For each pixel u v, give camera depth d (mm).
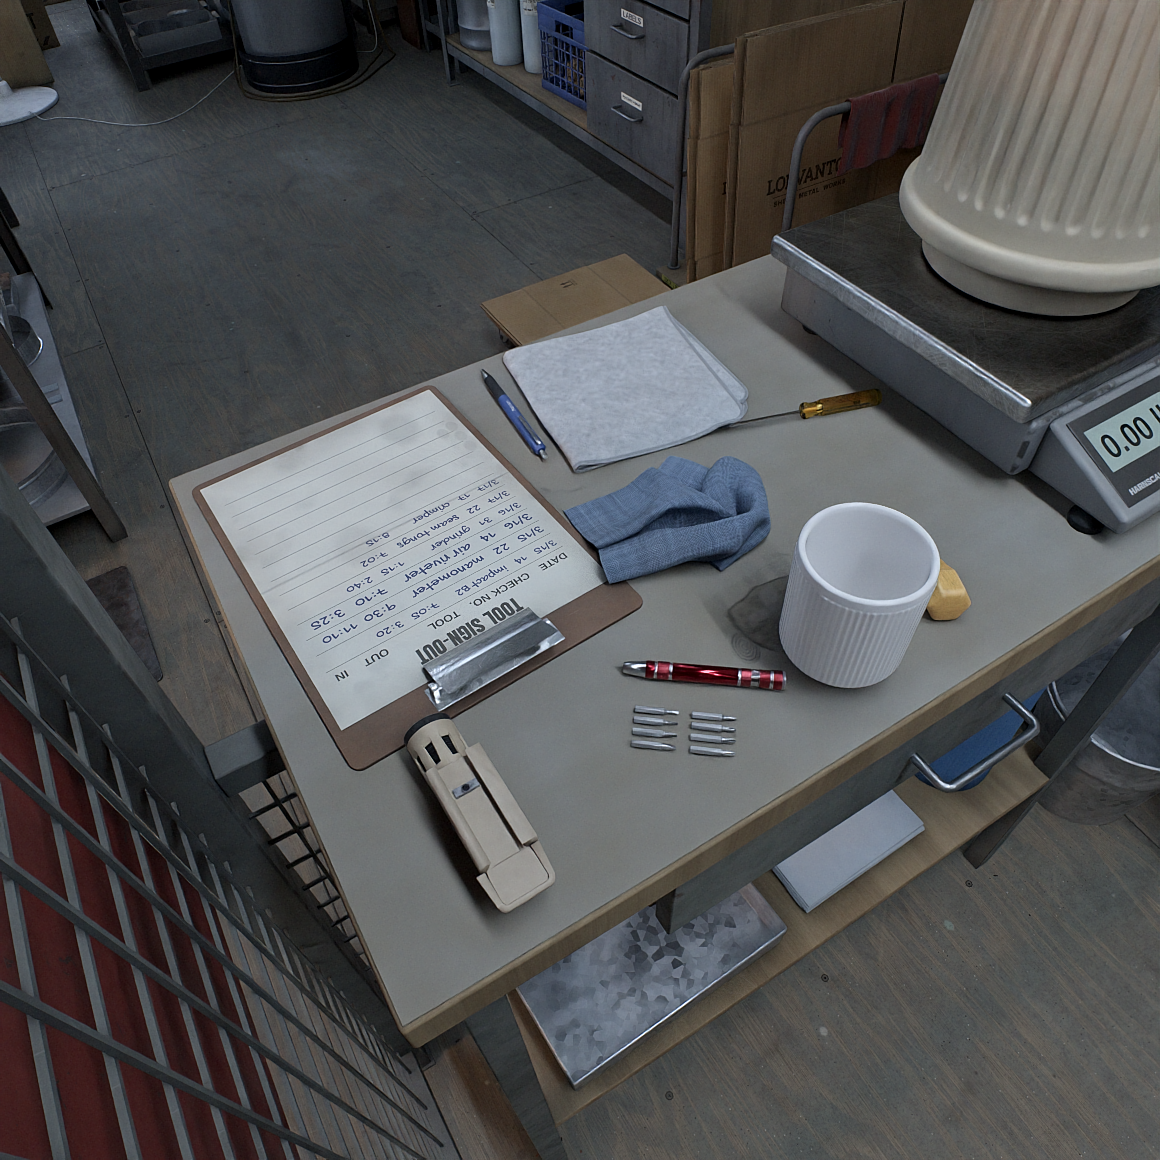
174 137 3446
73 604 431
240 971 507
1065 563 629
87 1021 346
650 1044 976
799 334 825
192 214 2998
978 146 616
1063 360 640
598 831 510
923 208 678
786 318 842
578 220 2850
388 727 558
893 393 762
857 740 543
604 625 605
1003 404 628
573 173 3075
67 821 346
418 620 613
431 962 465
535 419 757
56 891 379
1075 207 595
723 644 594
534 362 796
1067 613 600
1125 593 643
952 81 640
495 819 485
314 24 3552
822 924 1055
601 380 777
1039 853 1421
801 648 541
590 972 1028
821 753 538
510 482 701
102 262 2809
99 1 4357
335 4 3597
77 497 1896
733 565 640
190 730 596
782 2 2317
